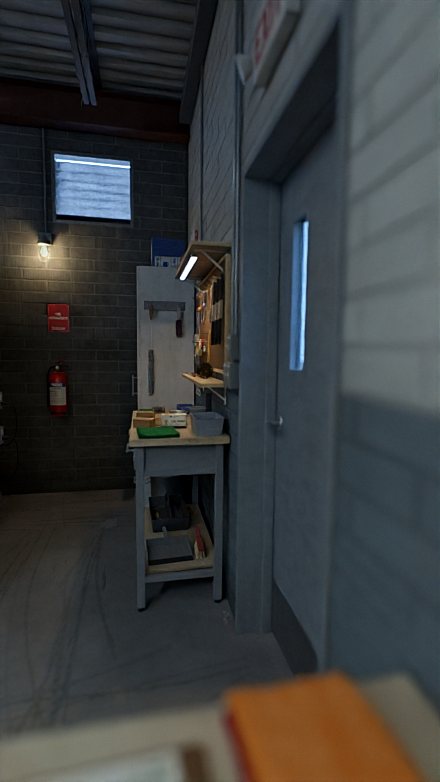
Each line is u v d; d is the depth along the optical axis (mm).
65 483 3797
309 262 1456
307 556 1495
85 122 3373
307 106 1214
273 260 1749
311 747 507
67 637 1873
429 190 630
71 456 3784
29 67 3203
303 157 1502
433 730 586
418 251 655
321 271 1360
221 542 2112
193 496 3011
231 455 2032
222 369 2108
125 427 3858
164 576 2073
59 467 3773
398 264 706
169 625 1963
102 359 3756
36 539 2843
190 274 2686
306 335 1485
